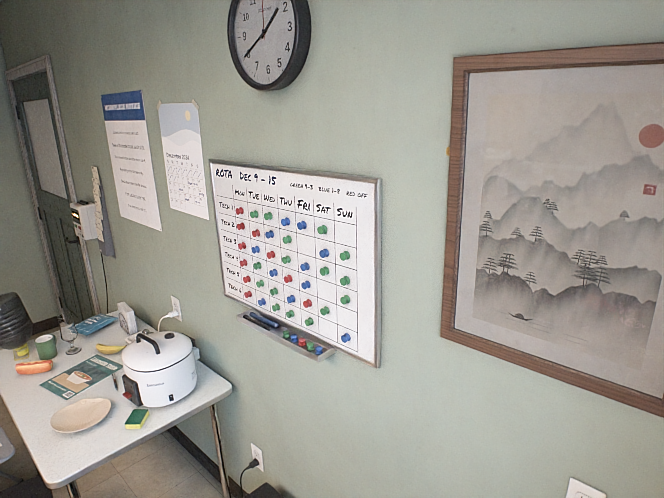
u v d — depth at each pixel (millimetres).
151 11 1574
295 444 1613
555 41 717
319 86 1103
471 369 996
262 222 1392
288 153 1246
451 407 1063
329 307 1268
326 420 1438
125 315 2177
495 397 969
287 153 1249
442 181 931
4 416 2713
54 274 3701
